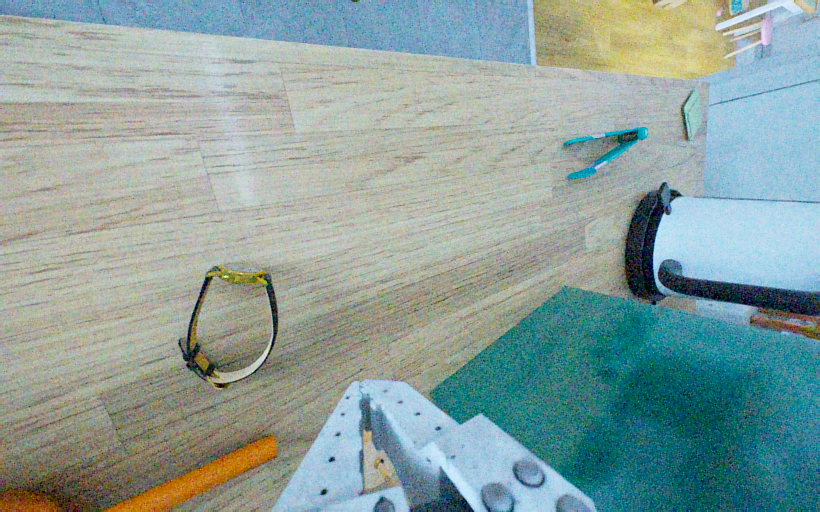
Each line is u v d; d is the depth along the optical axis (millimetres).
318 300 208
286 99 183
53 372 144
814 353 198
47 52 132
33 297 138
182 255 165
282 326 197
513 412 225
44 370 142
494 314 305
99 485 158
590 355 254
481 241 283
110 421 157
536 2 1524
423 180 242
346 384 226
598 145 369
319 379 215
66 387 147
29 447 143
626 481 165
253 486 199
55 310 142
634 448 178
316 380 214
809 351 201
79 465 153
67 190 140
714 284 326
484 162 274
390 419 99
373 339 234
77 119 139
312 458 80
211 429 182
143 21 783
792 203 340
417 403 103
